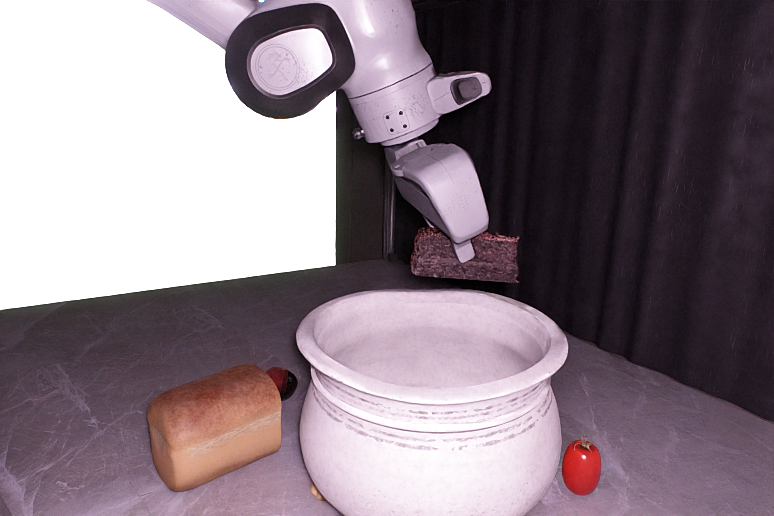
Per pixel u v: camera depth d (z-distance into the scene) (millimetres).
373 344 739
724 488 723
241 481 707
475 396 467
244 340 1146
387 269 1719
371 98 480
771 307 874
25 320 1216
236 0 535
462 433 494
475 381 764
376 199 2030
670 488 720
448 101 496
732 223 912
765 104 852
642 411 912
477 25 1377
